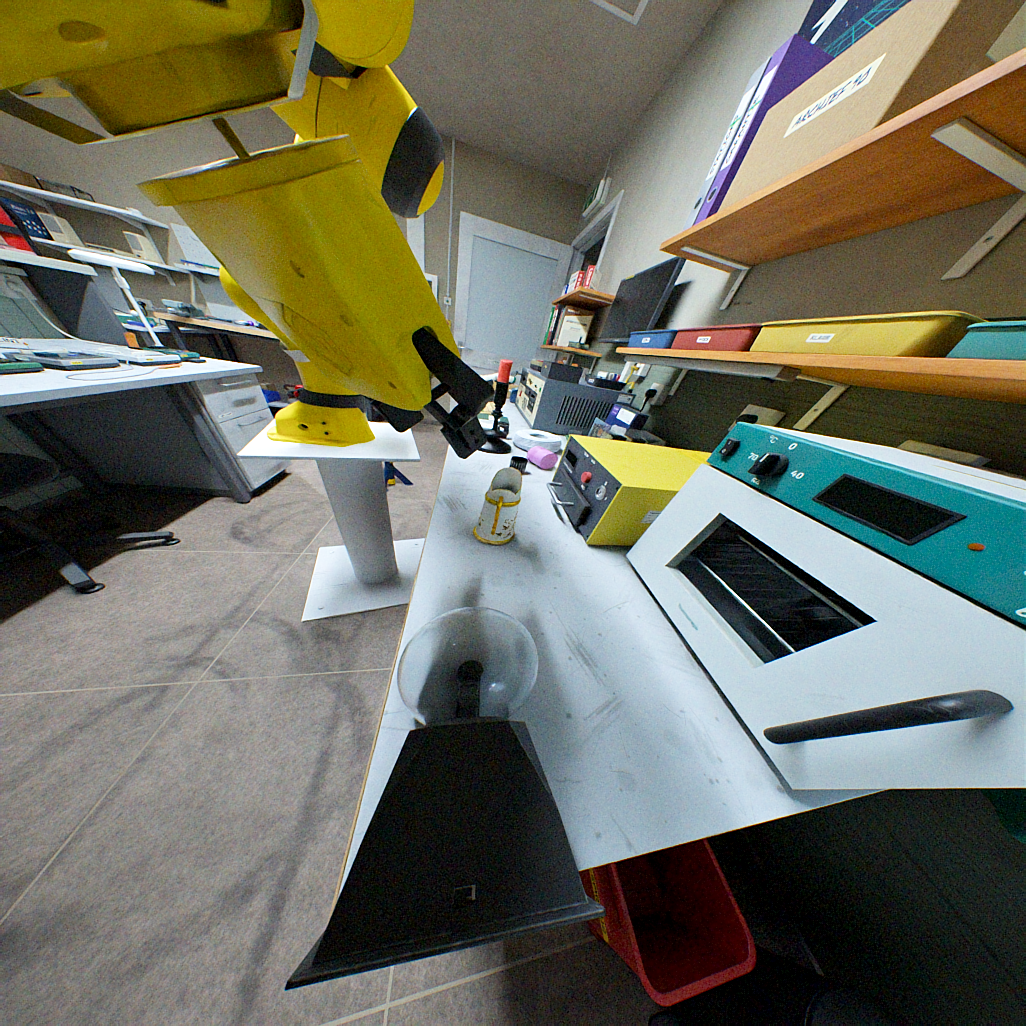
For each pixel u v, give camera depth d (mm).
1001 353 264
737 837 647
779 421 655
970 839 376
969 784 153
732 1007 408
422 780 146
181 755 631
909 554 182
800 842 545
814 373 467
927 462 265
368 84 266
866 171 398
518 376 2938
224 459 1273
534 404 1188
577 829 198
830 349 391
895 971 424
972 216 422
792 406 632
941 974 387
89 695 693
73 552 980
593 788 219
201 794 588
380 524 932
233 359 2548
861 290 537
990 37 328
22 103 77
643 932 494
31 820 526
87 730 640
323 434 665
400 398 155
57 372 799
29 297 1026
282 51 78
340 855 551
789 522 247
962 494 165
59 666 732
